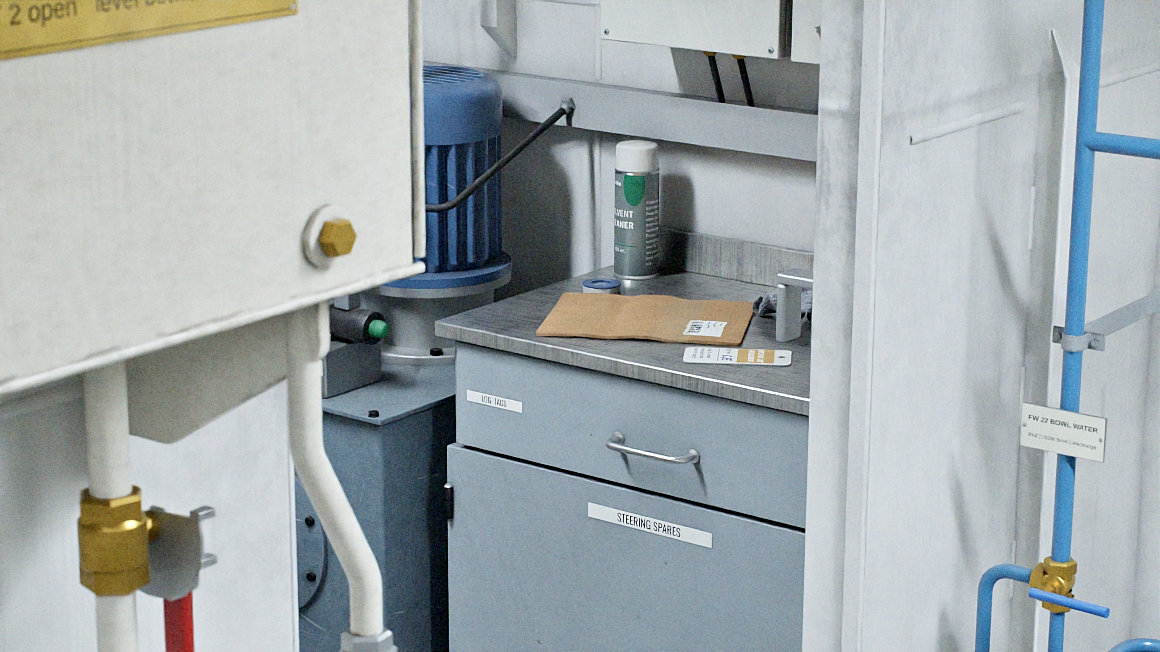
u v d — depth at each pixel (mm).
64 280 1343
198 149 1409
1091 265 3011
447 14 3816
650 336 3239
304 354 1575
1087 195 2568
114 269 1372
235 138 1432
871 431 2625
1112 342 3101
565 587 3314
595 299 3431
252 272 1462
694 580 3175
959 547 2843
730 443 3092
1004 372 2863
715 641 3175
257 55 1436
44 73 1308
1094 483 3128
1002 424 2882
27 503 1669
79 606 1724
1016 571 2716
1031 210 2848
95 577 1571
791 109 3444
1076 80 2775
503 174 3815
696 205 3601
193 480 1795
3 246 1305
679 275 3596
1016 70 2760
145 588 1625
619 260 3570
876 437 2636
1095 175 2977
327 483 1607
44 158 1318
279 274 1482
